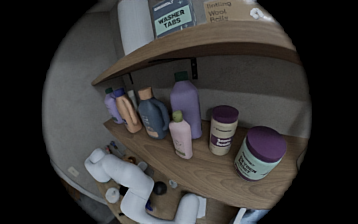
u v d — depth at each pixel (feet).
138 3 0.608
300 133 0.656
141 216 0.543
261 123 1.100
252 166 0.535
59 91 1.091
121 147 2.834
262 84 0.882
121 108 1.358
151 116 1.174
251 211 0.525
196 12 0.827
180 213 0.702
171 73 1.575
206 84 1.339
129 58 0.573
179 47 0.365
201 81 1.359
